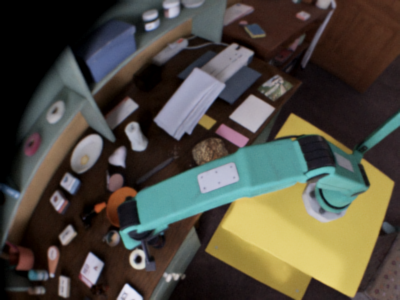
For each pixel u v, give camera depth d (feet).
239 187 1.277
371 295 4.174
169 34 2.537
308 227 2.982
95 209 2.145
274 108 2.884
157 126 2.520
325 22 4.166
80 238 2.128
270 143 1.318
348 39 4.930
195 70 2.269
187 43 2.747
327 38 5.209
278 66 4.461
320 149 1.327
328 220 2.917
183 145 2.559
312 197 2.885
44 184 2.075
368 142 2.753
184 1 1.862
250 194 1.343
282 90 2.967
